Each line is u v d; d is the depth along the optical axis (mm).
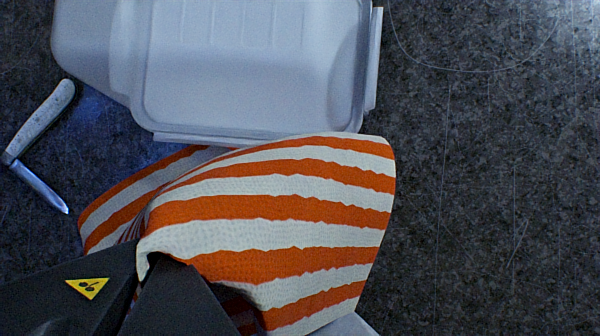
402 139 294
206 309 102
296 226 174
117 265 111
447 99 291
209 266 126
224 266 131
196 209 134
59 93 320
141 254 114
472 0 292
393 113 295
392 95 296
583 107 280
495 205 284
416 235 290
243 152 200
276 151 203
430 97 293
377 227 258
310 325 207
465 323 283
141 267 114
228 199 149
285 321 173
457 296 284
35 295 93
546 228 279
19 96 332
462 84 290
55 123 327
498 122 286
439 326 285
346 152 241
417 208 290
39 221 325
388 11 299
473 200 286
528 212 281
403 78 296
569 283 276
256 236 147
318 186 201
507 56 288
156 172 314
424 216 289
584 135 279
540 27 286
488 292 282
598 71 280
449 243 287
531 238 280
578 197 278
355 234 234
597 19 282
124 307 115
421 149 292
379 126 296
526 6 288
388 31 298
